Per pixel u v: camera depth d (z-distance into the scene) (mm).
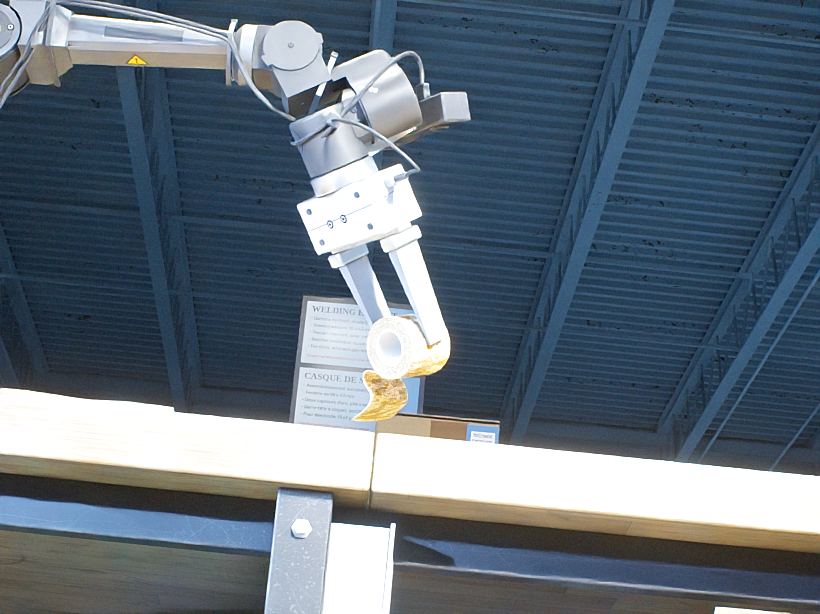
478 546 1575
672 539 1583
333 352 4100
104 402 2081
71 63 1932
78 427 1538
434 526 1578
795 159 11116
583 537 1580
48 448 1533
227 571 1817
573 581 1570
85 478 1573
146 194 10960
